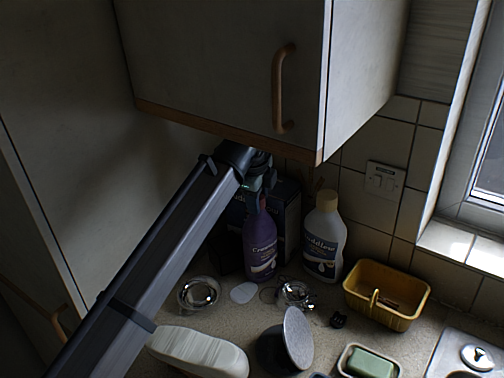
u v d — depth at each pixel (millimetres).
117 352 604
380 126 873
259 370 904
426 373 875
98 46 715
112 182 838
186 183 686
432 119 800
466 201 999
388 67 736
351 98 642
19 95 634
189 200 722
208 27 607
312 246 1051
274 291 1078
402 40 750
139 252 631
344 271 1120
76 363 589
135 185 892
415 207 924
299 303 1011
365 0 568
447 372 875
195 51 647
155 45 694
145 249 640
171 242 680
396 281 1026
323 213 977
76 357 594
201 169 704
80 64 699
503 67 805
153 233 646
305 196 1112
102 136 782
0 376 1513
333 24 515
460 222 1026
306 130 596
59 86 682
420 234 996
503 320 938
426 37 737
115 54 748
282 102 596
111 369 604
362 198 1000
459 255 942
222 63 626
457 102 813
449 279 969
